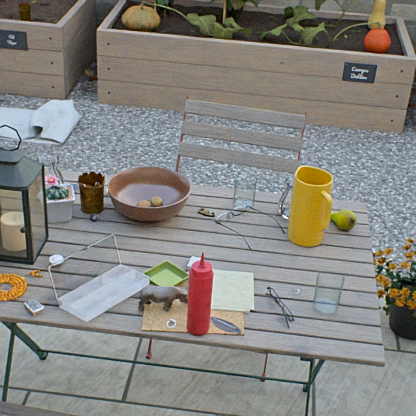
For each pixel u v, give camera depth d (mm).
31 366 2617
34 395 2503
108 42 4333
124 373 2613
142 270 1900
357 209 2214
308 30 4287
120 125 4293
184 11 4811
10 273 1859
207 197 2225
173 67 4365
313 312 1795
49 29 4335
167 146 4101
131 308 1770
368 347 1699
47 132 4073
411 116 4628
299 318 1773
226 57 4297
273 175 3887
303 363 2704
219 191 2259
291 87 4343
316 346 1693
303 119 2550
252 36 4464
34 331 2772
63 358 2659
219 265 1937
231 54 4284
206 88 4407
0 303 1759
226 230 2079
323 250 2021
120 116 4395
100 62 4401
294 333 1730
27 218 1822
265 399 2545
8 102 4476
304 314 1787
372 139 4319
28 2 4820
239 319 1751
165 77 4402
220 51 4283
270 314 1790
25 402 2476
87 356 2549
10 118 4271
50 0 4862
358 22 4820
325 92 4335
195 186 2277
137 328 1711
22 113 4337
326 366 2697
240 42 4260
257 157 2580
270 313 1789
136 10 4376
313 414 2501
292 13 4834
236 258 1967
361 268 1960
